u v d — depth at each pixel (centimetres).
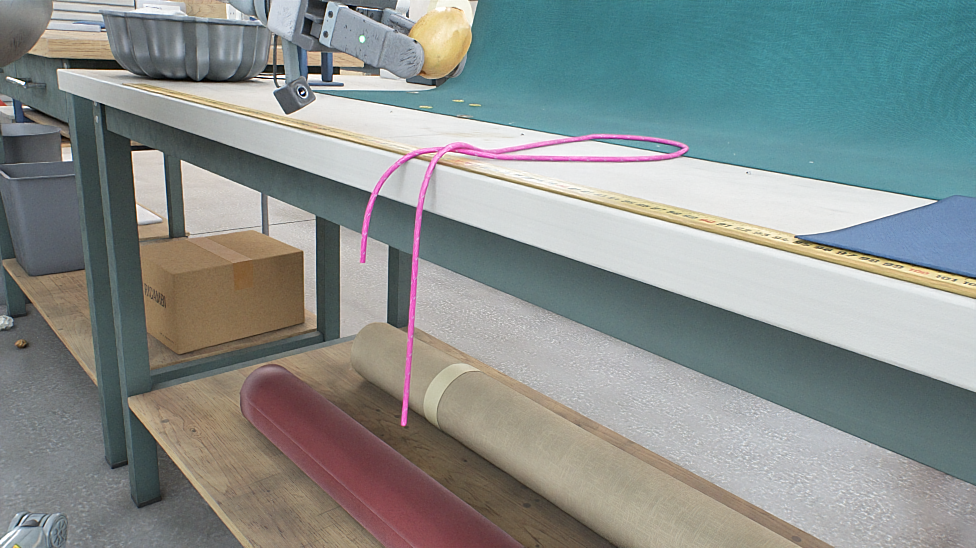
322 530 104.2
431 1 140.8
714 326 41.0
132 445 141.2
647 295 44.2
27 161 234.2
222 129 76.0
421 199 49.9
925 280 28.9
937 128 72.3
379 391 146.3
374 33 52.5
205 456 120.4
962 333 27.6
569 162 55.0
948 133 71.4
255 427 130.2
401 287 176.3
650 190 45.6
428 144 60.0
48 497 147.2
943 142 70.9
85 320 184.7
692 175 52.5
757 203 43.6
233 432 128.1
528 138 68.1
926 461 33.7
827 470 174.5
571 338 245.0
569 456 106.4
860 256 31.8
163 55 107.7
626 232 38.7
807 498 162.7
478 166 49.2
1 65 55.4
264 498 110.5
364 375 145.1
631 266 38.8
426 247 60.4
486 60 122.1
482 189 46.8
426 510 94.2
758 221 38.6
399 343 139.3
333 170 60.4
